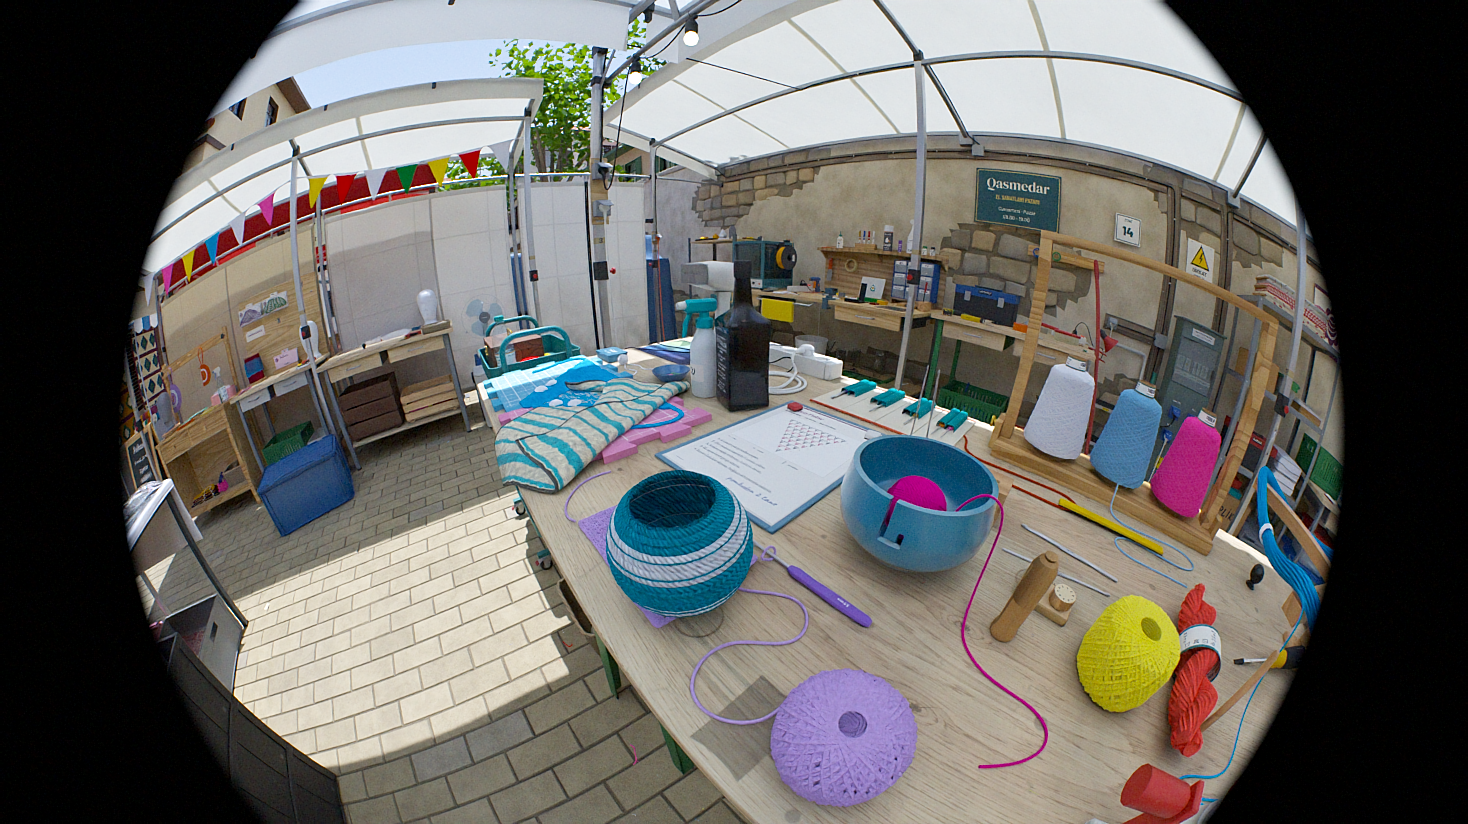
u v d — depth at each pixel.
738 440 0.574
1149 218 1.048
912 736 0.152
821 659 0.253
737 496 0.444
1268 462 0.533
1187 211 0.798
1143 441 0.338
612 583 0.321
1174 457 0.307
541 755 0.649
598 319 3.322
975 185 1.870
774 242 2.747
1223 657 0.109
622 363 0.966
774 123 2.345
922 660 0.243
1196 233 0.810
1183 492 0.285
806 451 0.544
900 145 2.120
